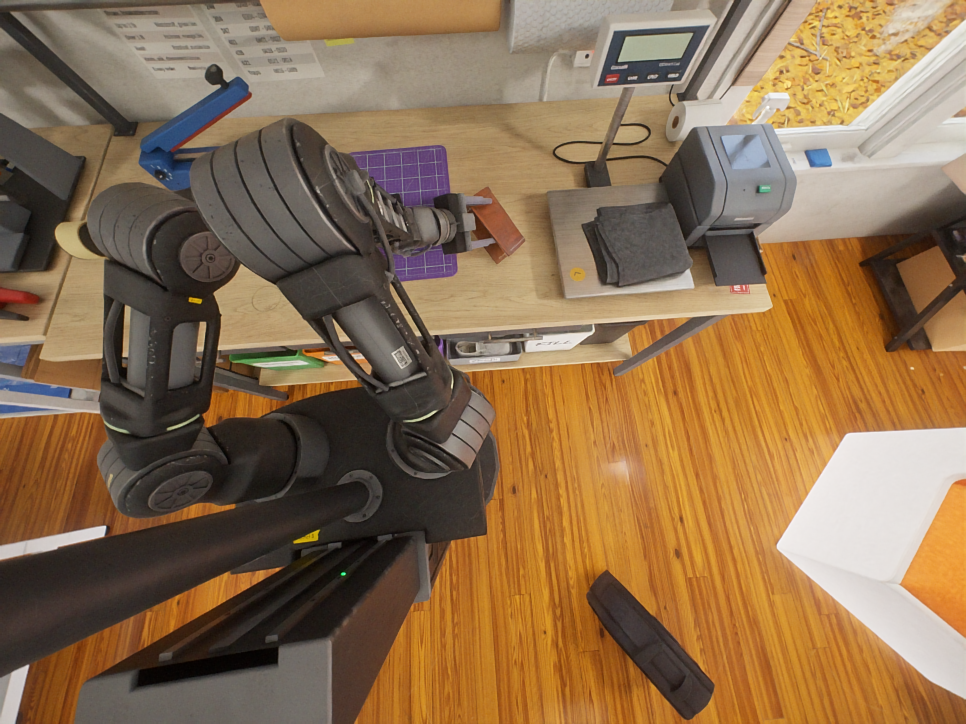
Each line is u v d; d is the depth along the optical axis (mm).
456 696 1281
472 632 1341
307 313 254
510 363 1482
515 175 910
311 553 550
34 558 161
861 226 1790
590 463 1530
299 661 251
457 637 1336
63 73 805
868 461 1353
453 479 585
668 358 1678
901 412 1601
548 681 1295
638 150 936
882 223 1779
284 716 242
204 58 842
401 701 1276
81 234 734
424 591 548
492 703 1275
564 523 1457
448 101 989
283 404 1607
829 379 1648
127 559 188
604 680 1296
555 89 979
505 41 855
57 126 976
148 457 373
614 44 575
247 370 1588
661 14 564
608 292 745
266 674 249
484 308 794
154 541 208
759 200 704
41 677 1297
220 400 1612
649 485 1503
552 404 1609
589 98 1013
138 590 190
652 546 1432
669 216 757
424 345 364
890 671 1307
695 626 1348
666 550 1427
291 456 535
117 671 255
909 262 1698
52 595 154
